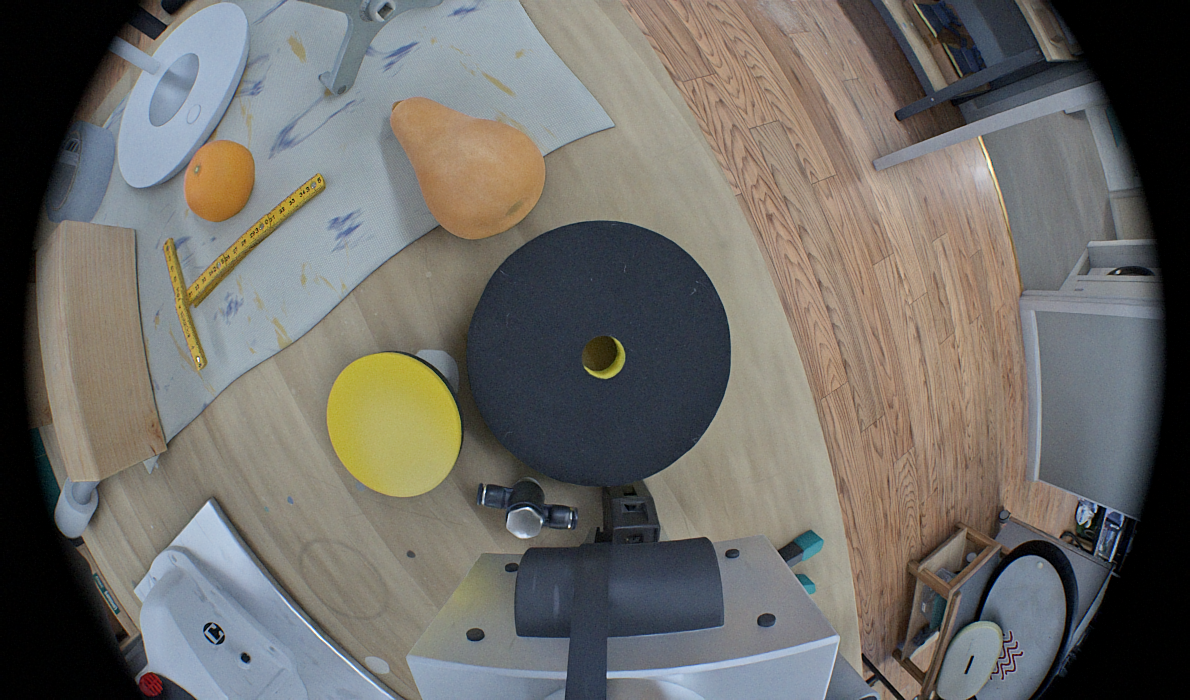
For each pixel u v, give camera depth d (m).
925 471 1.335
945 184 1.224
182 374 0.226
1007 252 1.308
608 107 0.248
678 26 1.059
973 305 1.293
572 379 0.232
